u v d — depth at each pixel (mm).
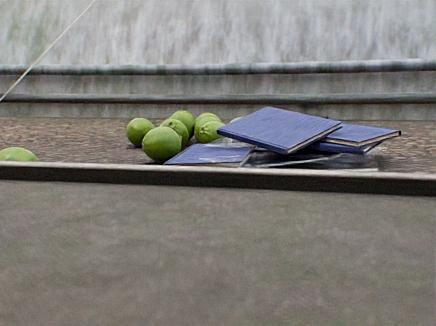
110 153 1154
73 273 401
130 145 1256
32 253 445
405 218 521
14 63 1955
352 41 1704
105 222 523
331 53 1708
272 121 1040
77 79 1891
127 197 614
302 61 1722
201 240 466
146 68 1793
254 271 397
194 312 336
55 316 337
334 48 1711
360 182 614
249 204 576
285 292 362
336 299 352
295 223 509
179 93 1795
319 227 496
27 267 416
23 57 1954
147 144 1012
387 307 341
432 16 1672
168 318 329
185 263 415
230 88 1760
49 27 1966
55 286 380
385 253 431
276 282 378
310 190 629
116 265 414
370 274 391
